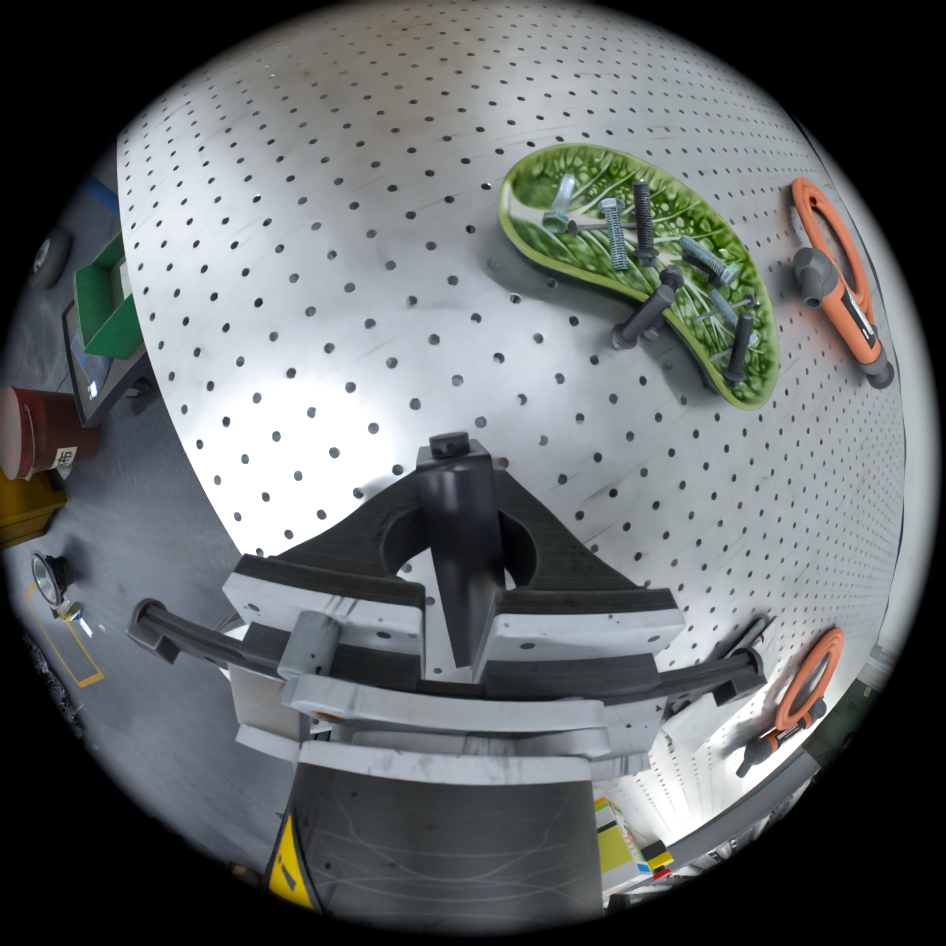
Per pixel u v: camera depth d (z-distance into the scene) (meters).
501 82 0.142
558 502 0.179
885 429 0.223
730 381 0.167
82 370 0.545
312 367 0.158
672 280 0.148
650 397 0.177
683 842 0.398
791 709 0.272
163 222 0.131
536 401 0.171
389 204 0.149
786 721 0.239
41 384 0.673
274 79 0.119
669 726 0.203
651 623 0.054
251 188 0.137
